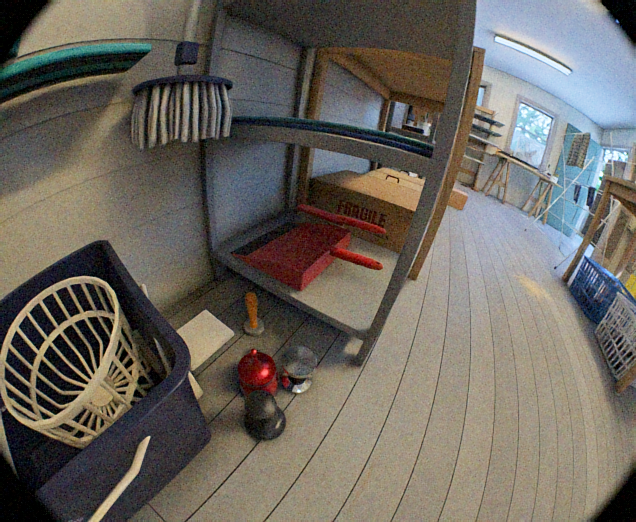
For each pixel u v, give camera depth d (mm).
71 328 187
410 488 218
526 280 851
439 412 343
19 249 116
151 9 130
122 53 107
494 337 524
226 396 329
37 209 137
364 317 416
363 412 344
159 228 380
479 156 3218
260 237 603
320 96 603
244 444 264
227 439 264
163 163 332
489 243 1163
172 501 143
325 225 642
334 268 536
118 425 76
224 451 245
